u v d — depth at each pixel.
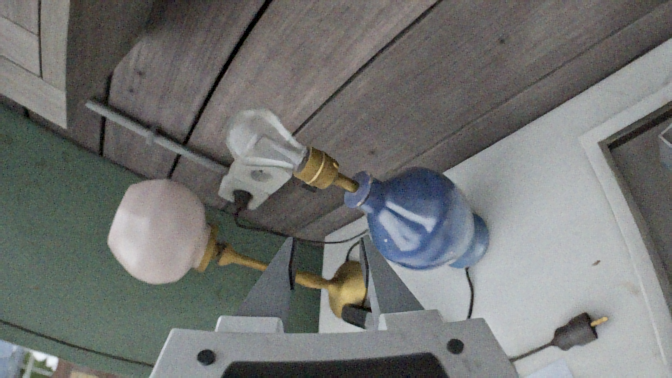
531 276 0.370
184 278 0.547
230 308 0.590
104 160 0.511
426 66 0.396
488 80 0.413
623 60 0.371
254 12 0.322
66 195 0.426
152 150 0.506
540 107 0.452
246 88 0.411
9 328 0.264
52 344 0.308
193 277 0.563
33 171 0.386
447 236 0.347
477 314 0.402
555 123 0.437
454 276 0.460
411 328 0.103
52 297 0.341
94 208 0.462
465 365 0.087
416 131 0.495
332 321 0.622
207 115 0.446
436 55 0.382
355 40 0.361
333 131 0.490
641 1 0.296
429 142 0.516
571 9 0.319
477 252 0.430
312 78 0.405
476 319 0.108
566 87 0.418
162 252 0.346
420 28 0.351
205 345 0.084
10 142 0.361
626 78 0.367
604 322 0.277
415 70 0.401
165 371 0.071
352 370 0.070
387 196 0.346
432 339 0.098
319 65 0.389
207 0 0.302
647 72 0.343
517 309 0.363
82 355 0.338
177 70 0.374
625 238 0.263
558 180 0.398
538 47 0.367
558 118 0.436
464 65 0.394
